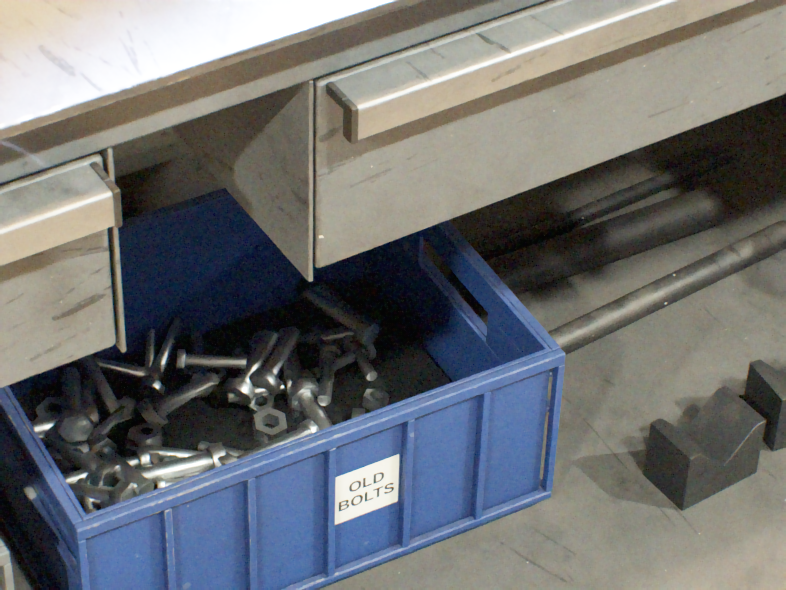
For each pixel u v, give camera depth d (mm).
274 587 1757
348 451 1702
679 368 1987
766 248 2083
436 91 1179
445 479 1780
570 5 1229
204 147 1318
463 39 1202
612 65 1281
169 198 2114
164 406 1860
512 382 1735
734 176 2190
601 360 1992
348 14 1109
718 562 1819
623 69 1288
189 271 1909
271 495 1689
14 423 1675
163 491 1628
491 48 1197
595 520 1849
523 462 1817
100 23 1097
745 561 1820
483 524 1841
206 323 1956
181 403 1864
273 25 1099
